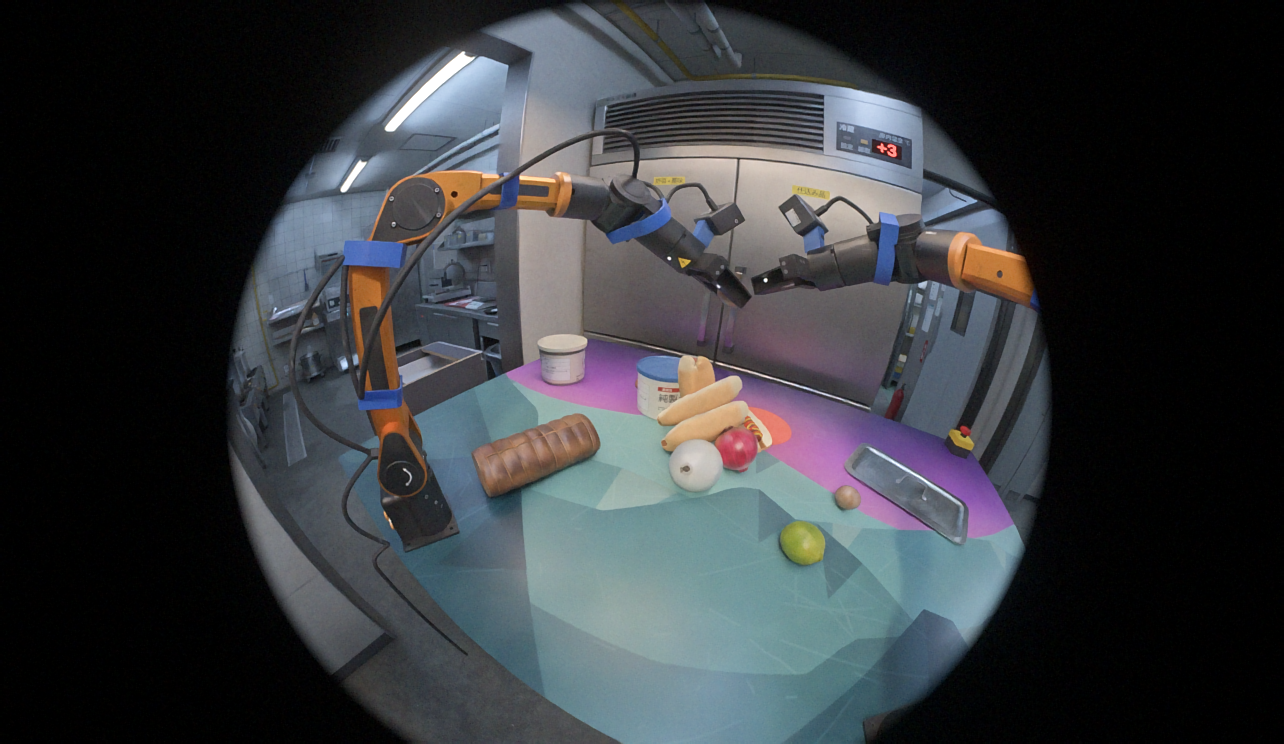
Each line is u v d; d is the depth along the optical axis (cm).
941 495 44.5
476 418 62.2
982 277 13.2
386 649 68.6
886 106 42.5
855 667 20.7
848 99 47.8
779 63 81.5
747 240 86.4
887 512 42.4
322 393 236.2
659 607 30.3
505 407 67.3
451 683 66.8
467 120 154.4
